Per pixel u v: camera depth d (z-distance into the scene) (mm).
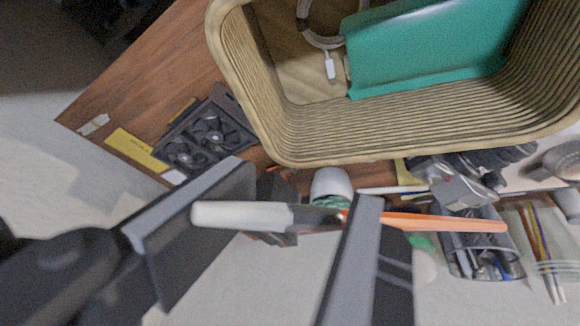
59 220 754
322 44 264
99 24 949
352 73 280
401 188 474
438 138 239
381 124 275
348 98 324
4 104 730
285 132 308
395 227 52
